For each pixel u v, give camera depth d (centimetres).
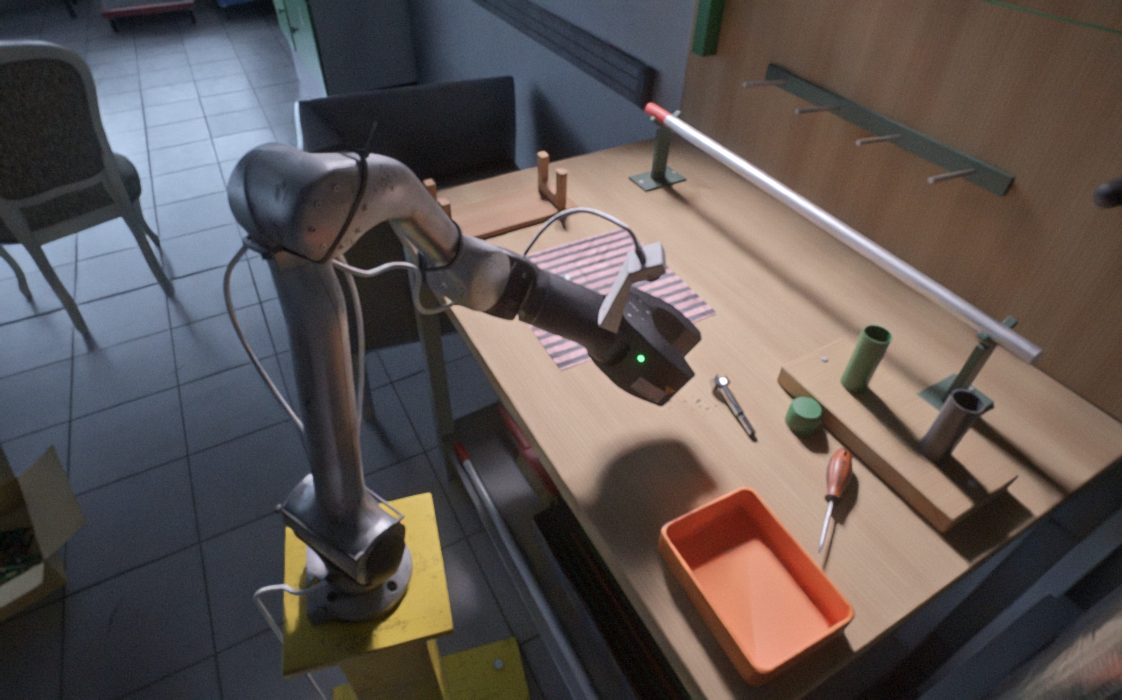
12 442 179.7
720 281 101.5
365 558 57.9
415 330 168.5
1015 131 80.6
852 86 99.5
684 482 73.1
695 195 121.6
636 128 159.8
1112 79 70.1
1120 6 67.4
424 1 268.5
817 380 81.3
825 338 91.7
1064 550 94.3
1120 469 83.9
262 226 41.1
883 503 71.1
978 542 67.6
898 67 91.8
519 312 72.1
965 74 83.9
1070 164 76.3
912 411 77.5
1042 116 77.4
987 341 72.8
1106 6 68.5
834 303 97.7
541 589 128.2
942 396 82.8
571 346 89.7
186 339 212.8
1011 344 72.0
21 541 155.1
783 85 110.5
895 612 61.9
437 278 60.6
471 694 131.4
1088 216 76.4
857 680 117.0
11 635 139.9
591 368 86.7
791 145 114.4
